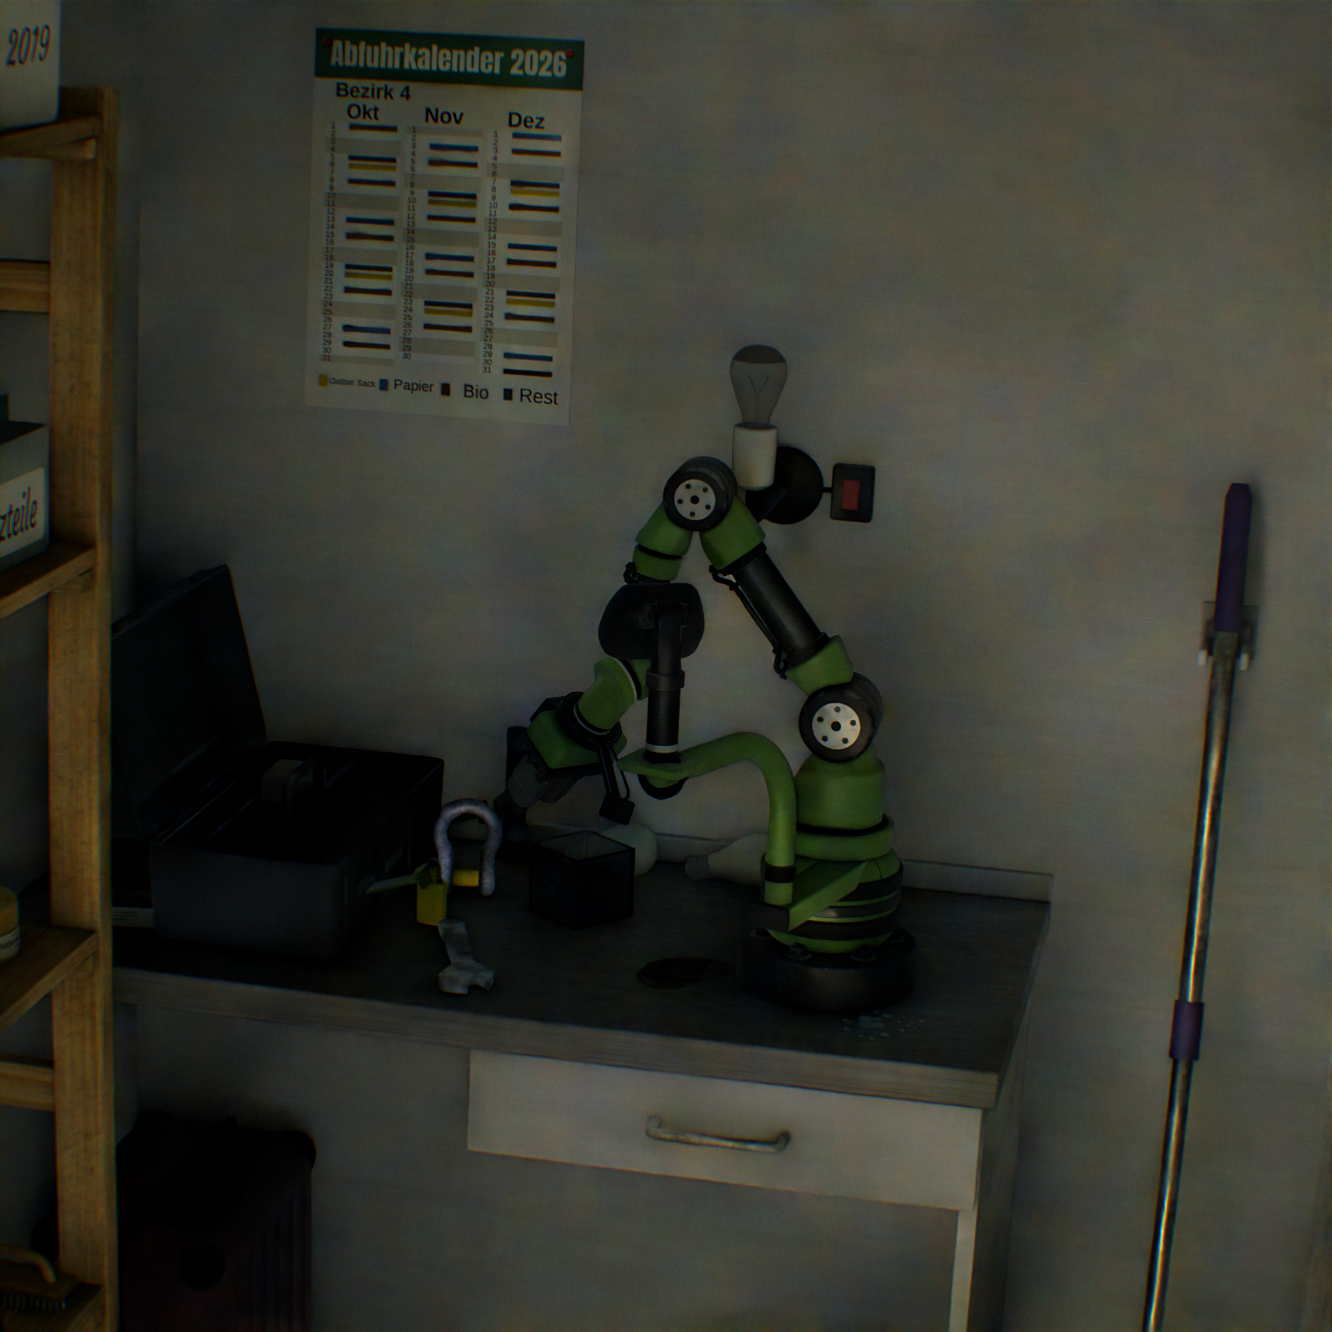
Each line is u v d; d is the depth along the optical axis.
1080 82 3.298
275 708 3.645
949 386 3.403
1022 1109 3.583
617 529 3.514
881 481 3.443
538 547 3.537
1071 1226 3.605
